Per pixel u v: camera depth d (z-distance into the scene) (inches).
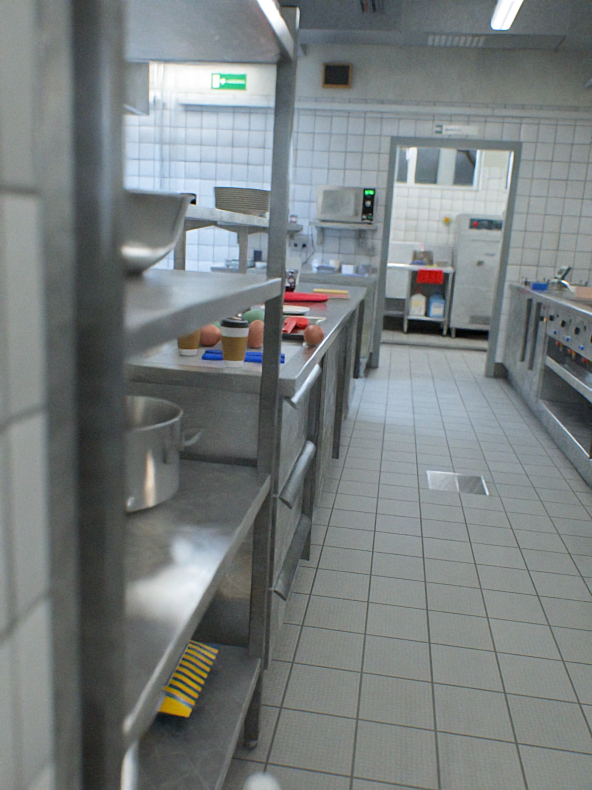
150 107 255.93
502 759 65.80
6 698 19.58
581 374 172.32
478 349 329.56
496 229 345.48
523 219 245.45
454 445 168.33
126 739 27.97
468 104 240.01
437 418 193.49
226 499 52.54
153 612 36.52
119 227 22.46
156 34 46.67
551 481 146.30
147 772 48.81
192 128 255.34
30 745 21.30
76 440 23.58
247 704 57.48
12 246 17.81
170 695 54.19
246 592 64.50
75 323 22.66
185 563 42.08
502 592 97.77
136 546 43.92
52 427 20.70
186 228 99.92
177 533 46.16
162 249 46.44
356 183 251.08
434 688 75.70
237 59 52.07
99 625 25.04
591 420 171.92
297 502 77.66
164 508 50.16
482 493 136.99
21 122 17.74
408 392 224.85
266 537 60.11
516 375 225.25
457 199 377.15
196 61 53.22
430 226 382.20
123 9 21.26
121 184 22.31
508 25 186.95
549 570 105.40
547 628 89.15
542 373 190.83
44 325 19.69
